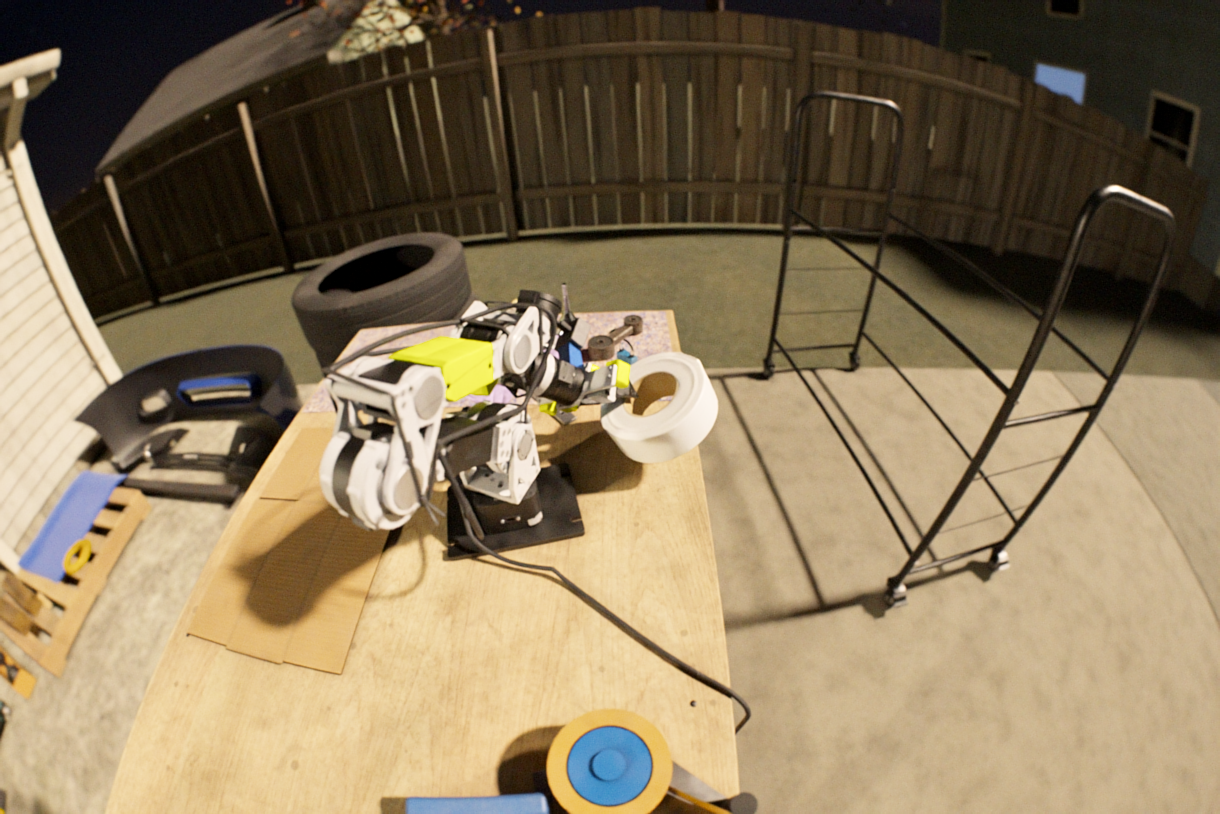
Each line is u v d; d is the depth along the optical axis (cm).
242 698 42.7
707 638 48.2
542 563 57.4
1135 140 229.3
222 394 245.2
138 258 390.7
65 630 110.0
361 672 46.6
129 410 208.5
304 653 47.4
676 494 64.2
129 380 203.2
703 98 314.0
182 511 172.3
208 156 332.9
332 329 130.1
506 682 45.9
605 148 346.3
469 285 158.4
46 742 76.6
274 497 67.4
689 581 53.9
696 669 45.1
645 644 48.4
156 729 37.2
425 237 163.3
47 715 85.3
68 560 130.8
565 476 68.0
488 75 298.0
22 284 140.4
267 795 34.2
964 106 277.1
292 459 74.1
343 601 53.1
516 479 54.6
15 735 71.5
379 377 36.4
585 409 79.4
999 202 326.5
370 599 54.2
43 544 137.4
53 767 70.4
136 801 28.9
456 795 36.5
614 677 45.8
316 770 37.3
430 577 56.5
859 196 347.1
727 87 306.0
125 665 111.7
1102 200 44.5
